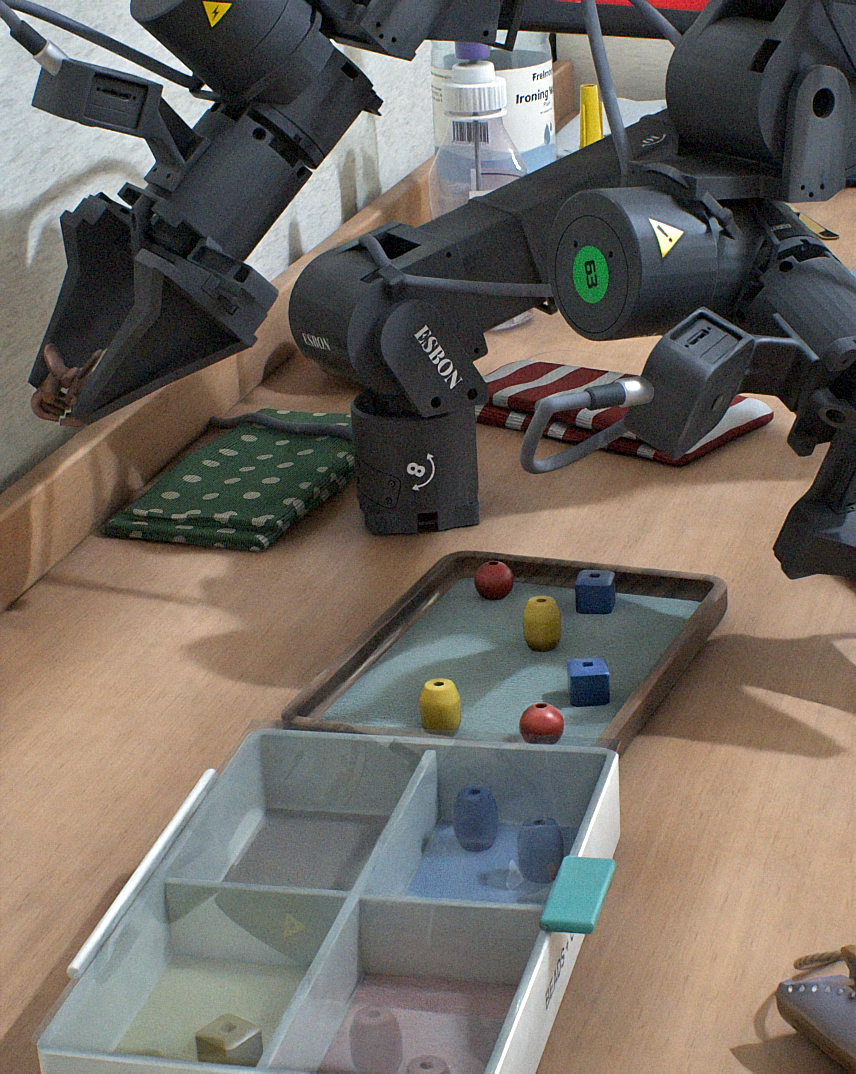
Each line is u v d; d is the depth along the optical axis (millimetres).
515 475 1263
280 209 1110
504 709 988
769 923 828
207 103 1412
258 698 1024
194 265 1062
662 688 991
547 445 1304
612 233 974
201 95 1111
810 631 1057
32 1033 787
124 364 1081
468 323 1164
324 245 1553
